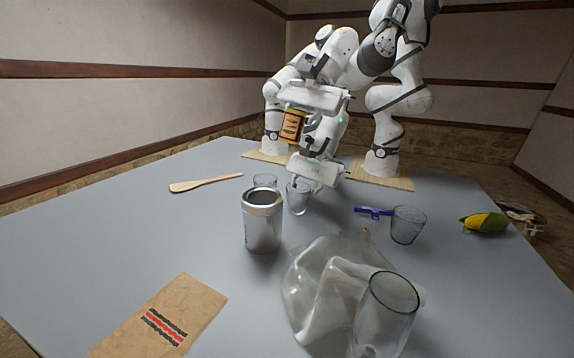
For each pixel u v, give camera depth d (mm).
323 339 378
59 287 447
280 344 368
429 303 446
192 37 2077
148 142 1873
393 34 548
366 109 3923
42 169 1286
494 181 2944
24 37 1124
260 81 3407
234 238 597
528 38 2831
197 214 689
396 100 842
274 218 504
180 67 2011
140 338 367
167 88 1939
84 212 676
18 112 1156
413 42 792
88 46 1371
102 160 1559
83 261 508
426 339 384
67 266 494
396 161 953
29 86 1174
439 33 3143
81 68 1349
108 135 1576
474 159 3566
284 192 836
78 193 774
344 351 362
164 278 475
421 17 744
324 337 380
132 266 500
